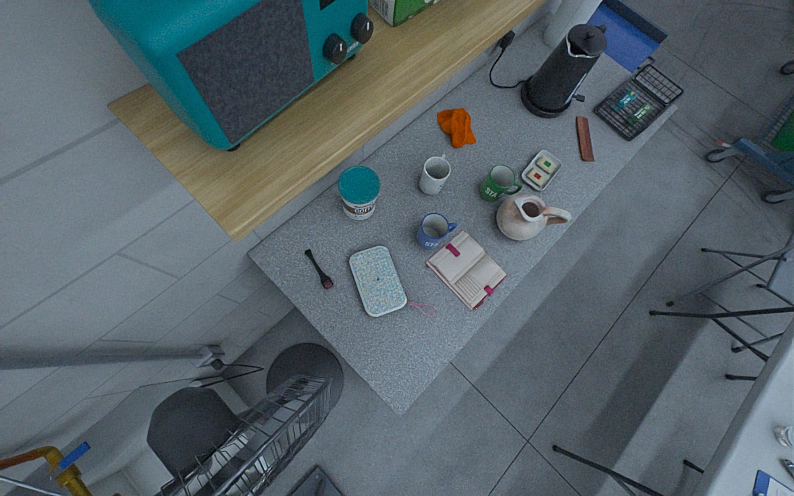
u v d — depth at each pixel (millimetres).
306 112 408
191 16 246
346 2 346
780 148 2098
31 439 816
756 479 1014
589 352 1836
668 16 2677
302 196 896
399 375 839
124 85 384
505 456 1642
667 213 2152
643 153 2275
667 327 1924
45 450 833
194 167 373
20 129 350
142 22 236
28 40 308
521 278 947
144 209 533
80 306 593
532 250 976
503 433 1672
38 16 302
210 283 874
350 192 832
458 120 1050
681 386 1832
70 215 453
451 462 1611
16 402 671
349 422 1619
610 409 1758
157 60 249
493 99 1126
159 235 601
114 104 385
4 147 352
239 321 1266
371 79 433
